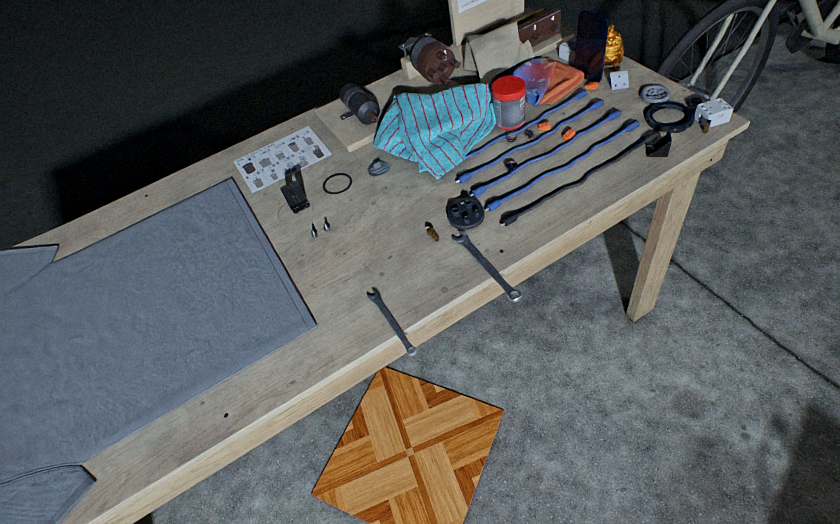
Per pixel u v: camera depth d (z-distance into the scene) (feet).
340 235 3.554
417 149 3.742
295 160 4.140
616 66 4.239
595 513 4.617
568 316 5.880
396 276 3.255
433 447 5.166
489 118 4.025
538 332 5.810
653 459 4.820
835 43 6.681
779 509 4.446
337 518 4.921
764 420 4.886
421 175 3.812
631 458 4.854
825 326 5.366
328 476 5.150
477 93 3.974
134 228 3.894
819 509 4.426
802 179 6.598
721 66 8.258
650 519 4.524
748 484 4.582
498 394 5.431
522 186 3.581
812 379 5.057
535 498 4.767
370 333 3.020
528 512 4.704
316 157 4.125
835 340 5.263
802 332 5.359
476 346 5.816
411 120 3.873
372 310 3.120
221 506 5.155
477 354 5.753
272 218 3.761
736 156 7.013
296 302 3.225
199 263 3.566
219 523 5.057
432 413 5.383
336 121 4.283
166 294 3.434
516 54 4.321
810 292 5.622
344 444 5.325
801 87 7.658
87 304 3.486
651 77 4.110
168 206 4.020
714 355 5.346
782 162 6.824
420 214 3.564
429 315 3.040
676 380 5.245
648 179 3.442
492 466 4.996
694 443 4.852
